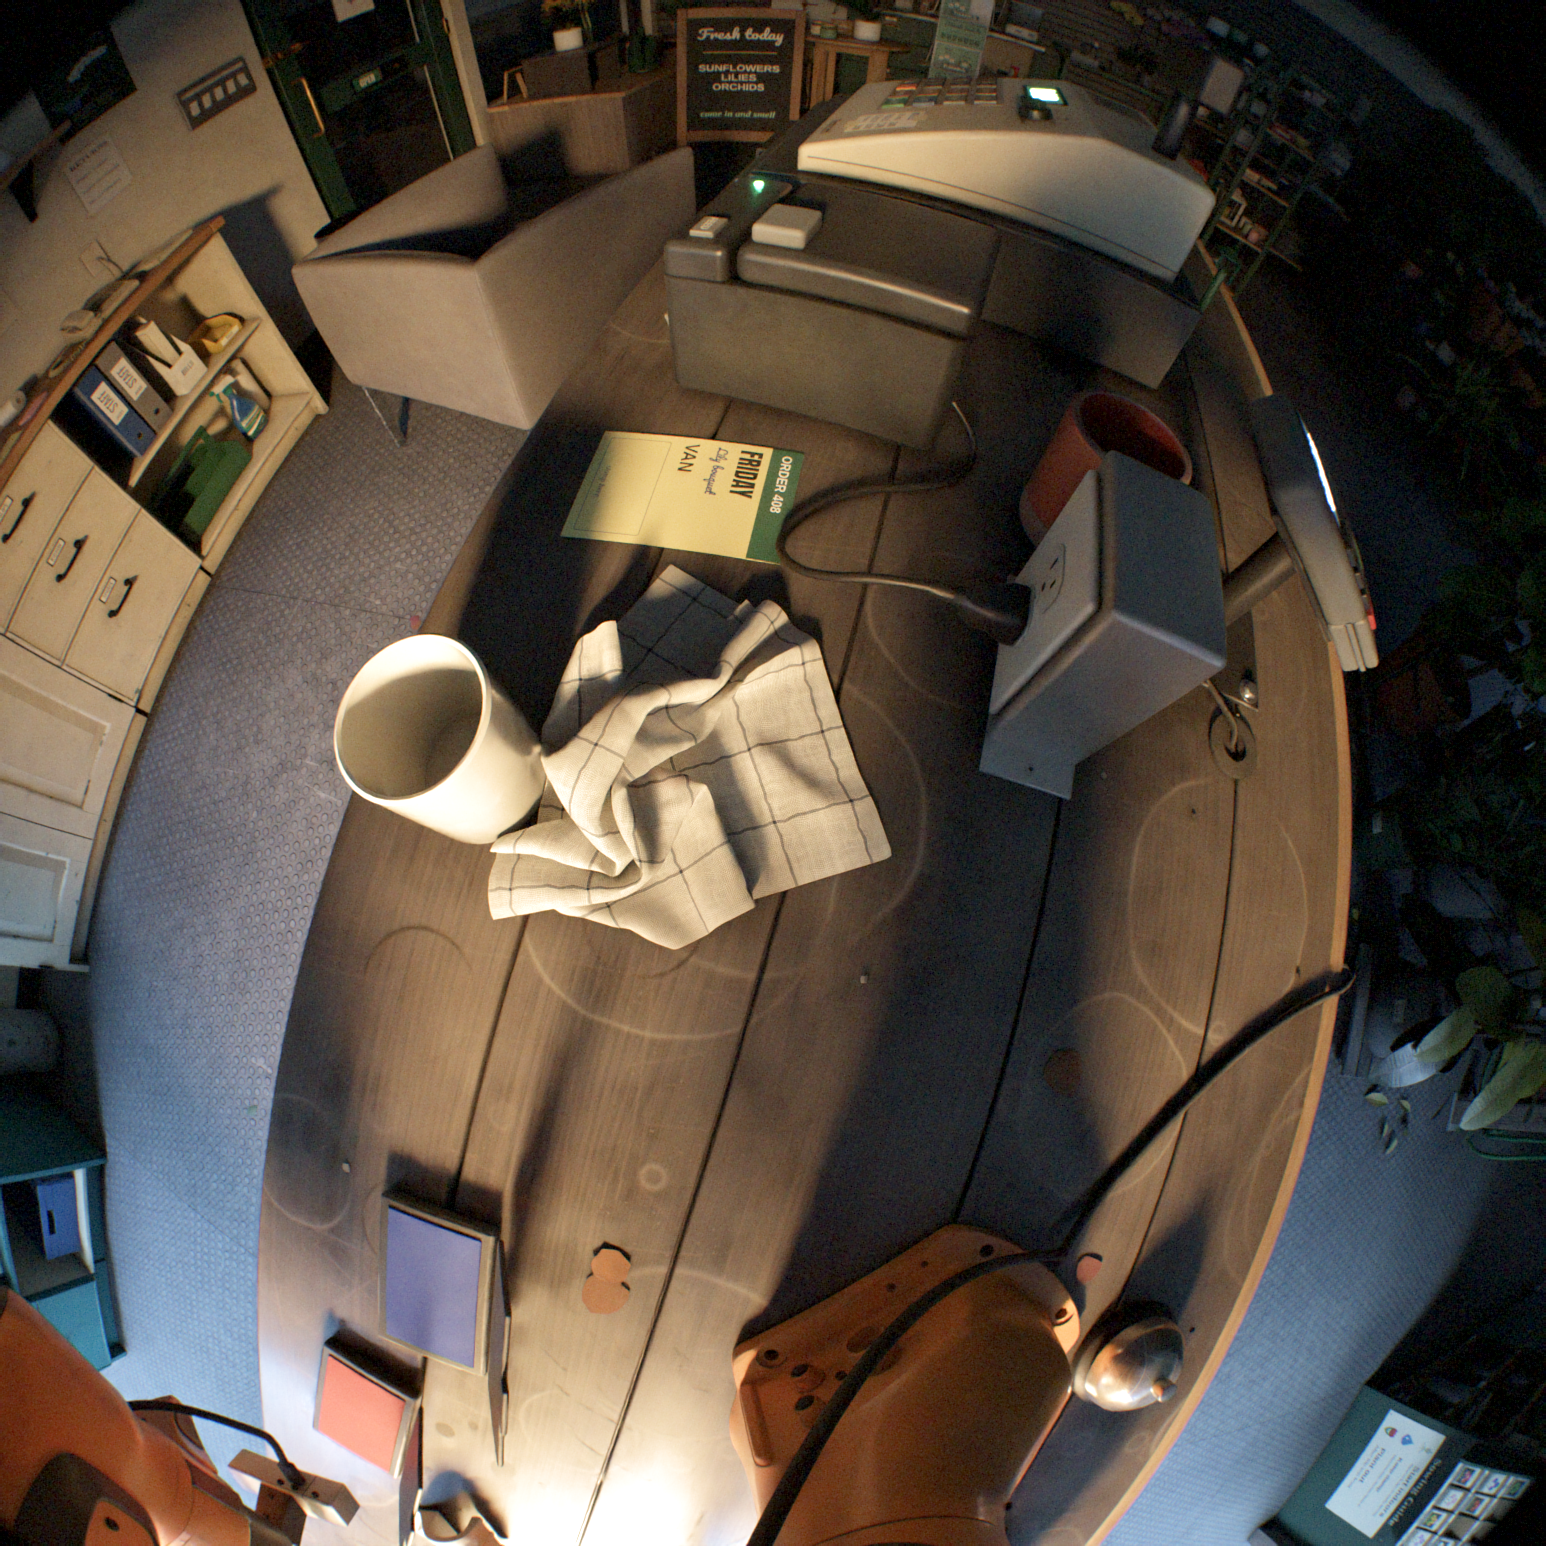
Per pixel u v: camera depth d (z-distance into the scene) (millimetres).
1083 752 326
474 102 1389
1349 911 1249
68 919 1067
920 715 358
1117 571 213
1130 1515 844
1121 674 243
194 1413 135
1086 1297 284
